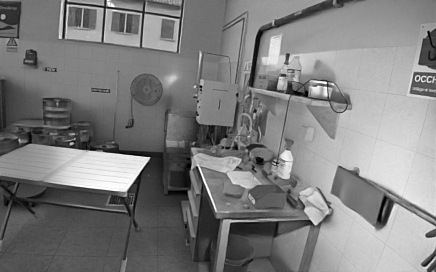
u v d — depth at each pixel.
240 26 3.101
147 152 4.223
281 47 1.998
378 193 0.941
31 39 3.344
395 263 0.912
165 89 4.039
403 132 0.938
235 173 1.600
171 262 1.944
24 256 1.687
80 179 1.602
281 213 1.209
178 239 2.241
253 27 2.650
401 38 0.956
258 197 1.300
